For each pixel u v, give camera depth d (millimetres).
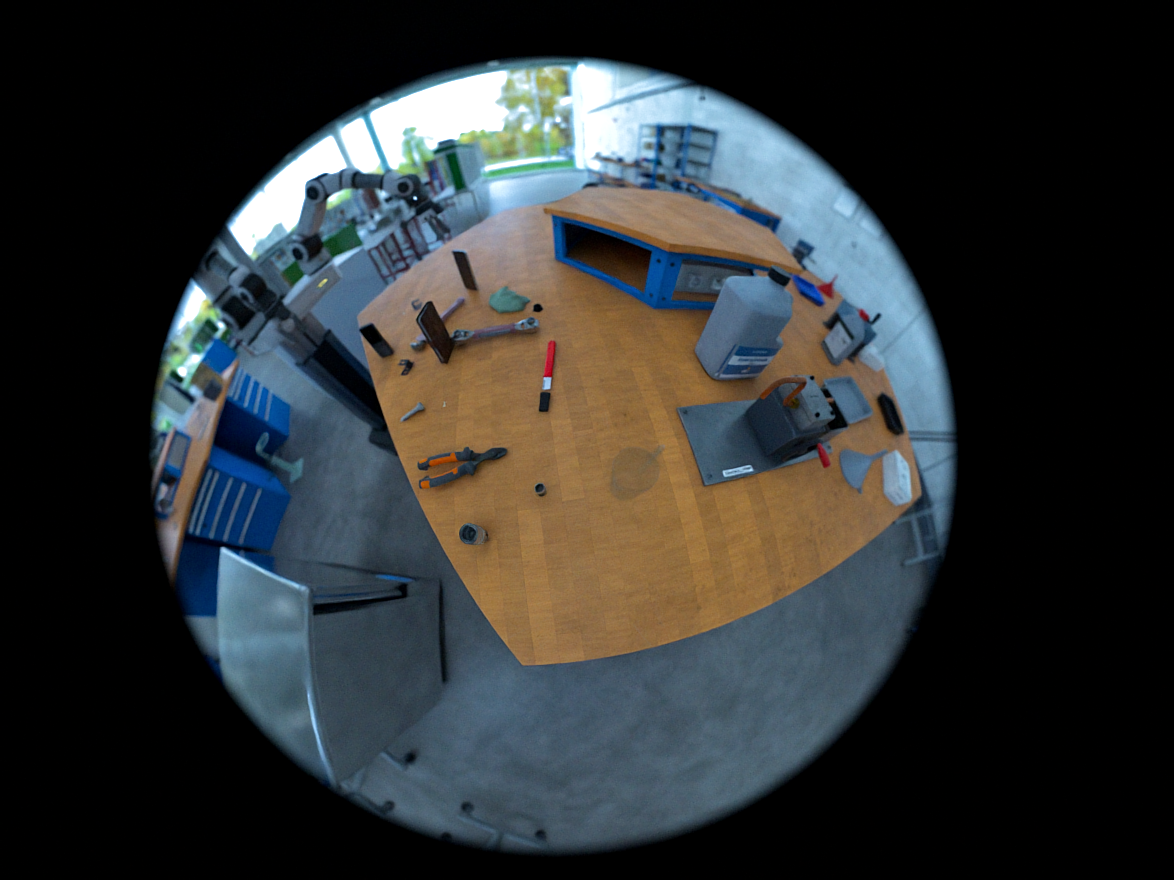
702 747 660
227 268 182
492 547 416
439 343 555
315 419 1800
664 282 552
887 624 614
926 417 730
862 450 402
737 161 1597
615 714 839
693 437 459
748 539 375
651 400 510
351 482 1482
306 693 280
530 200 4232
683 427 476
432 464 469
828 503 371
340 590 554
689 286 639
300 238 385
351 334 1465
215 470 786
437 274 875
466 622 1097
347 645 479
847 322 418
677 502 420
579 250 844
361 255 1200
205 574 707
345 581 636
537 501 444
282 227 5250
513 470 471
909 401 905
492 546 417
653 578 372
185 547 584
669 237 443
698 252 440
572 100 4329
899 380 980
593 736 790
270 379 2374
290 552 1284
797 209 1311
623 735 775
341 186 297
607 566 389
